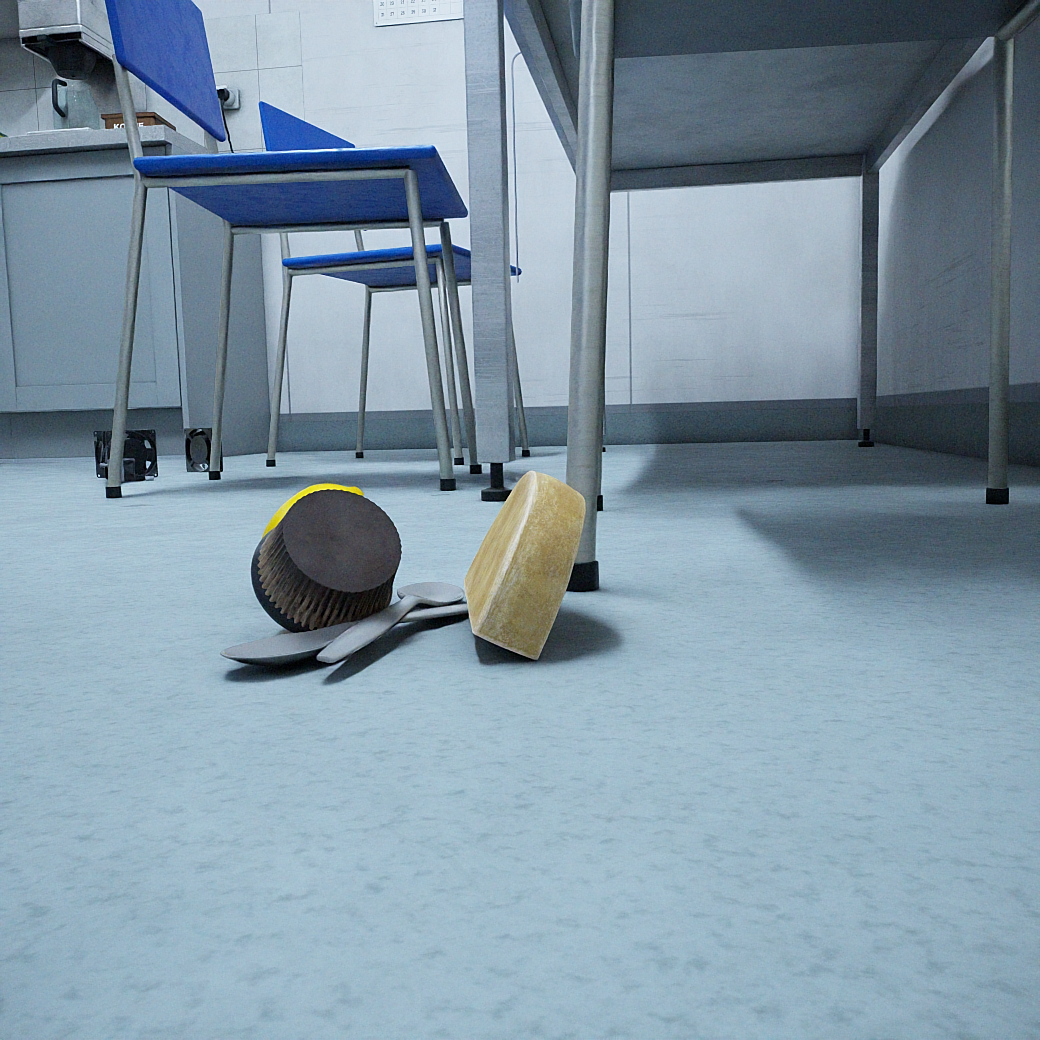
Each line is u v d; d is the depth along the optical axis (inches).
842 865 8.53
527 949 7.31
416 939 7.49
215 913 7.97
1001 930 7.41
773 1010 6.49
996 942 7.24
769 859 8.68
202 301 116.02
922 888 8.08
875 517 35.51
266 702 13.97
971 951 7.13
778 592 21.38
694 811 9.76
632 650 16.48
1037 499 40.62
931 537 29.70
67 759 11.78
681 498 45.47
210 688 14.79
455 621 19.21
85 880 8.61
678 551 28.11
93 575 26.43
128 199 111.17
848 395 123.03
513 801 10.14
